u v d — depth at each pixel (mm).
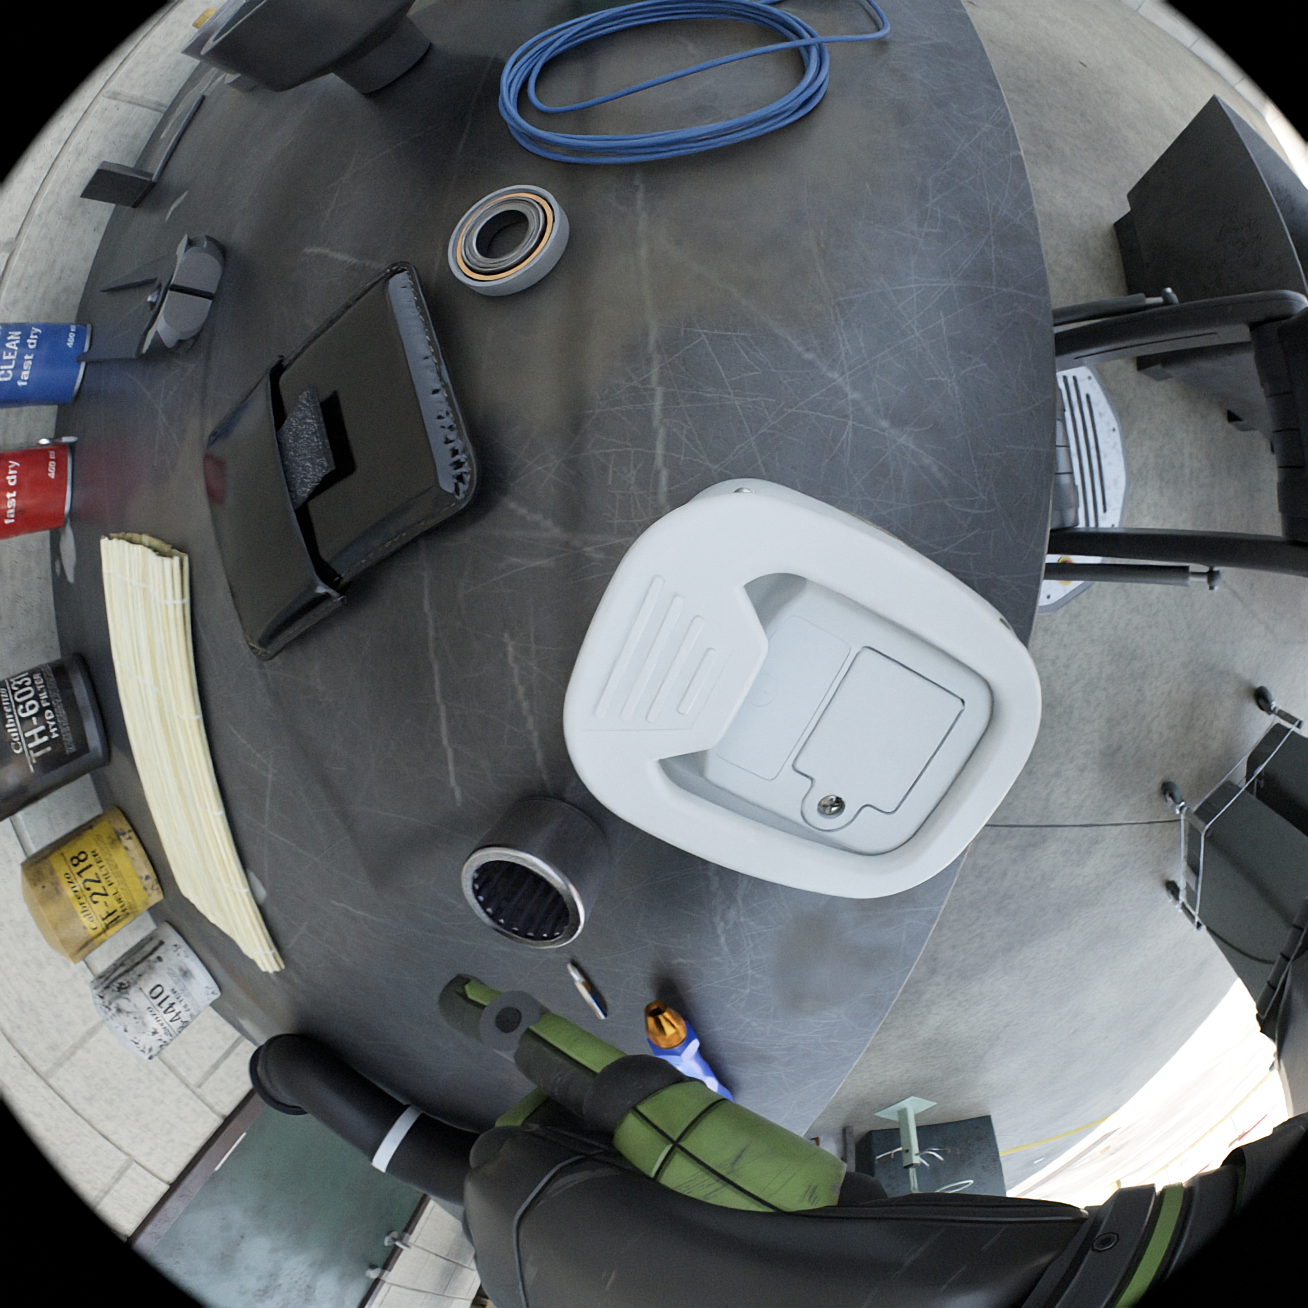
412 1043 191
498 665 124
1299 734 540
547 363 104
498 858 107
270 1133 348
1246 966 420
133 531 150
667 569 69
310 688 139
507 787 132
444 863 145
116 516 153
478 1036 89
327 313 109
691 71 70
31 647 185
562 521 112
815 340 94
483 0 67
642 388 102
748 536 67
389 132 90
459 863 143
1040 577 96
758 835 81
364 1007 191
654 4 61
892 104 70
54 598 207
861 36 56
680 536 67
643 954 139
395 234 101
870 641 77
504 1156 51
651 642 72
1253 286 227
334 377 98
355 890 161
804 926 127
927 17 51
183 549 142
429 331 97
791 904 126
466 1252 775
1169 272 446
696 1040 133
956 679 76
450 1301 511
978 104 63
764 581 85
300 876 169
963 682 75
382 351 95
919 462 96
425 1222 648
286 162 96
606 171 89
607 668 73
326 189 98
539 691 123
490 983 158
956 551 99
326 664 135
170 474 136
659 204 90
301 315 111
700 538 67
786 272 91
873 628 76
